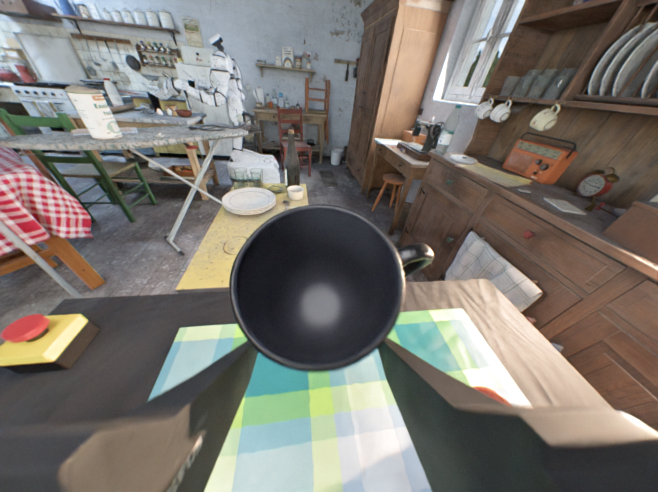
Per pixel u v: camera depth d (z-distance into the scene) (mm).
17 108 2975
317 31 3076
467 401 62
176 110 1998
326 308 177
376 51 2220
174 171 2407
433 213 1503
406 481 256
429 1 1782
